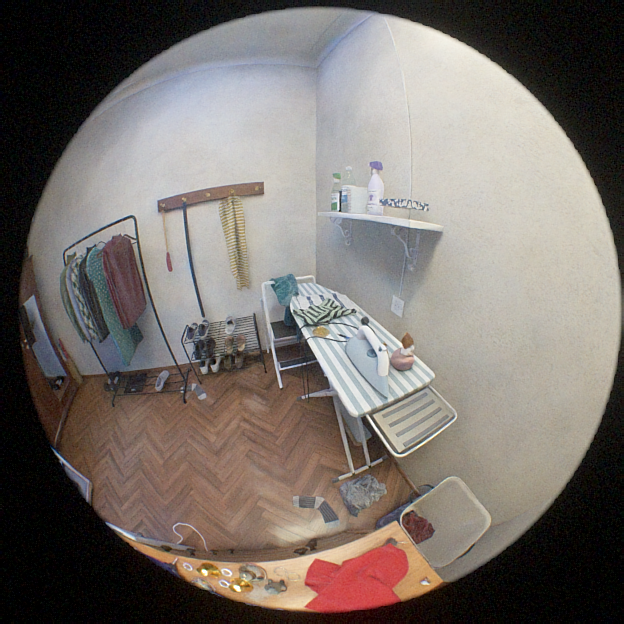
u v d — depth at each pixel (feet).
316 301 4.052
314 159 4.746
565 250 0.626
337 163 3.775
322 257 5.680
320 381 5.869
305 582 0.325
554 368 0.806
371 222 3.240
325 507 2.597
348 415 4.414
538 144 0.423
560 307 0.766
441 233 1.981
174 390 4.734
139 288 3.982
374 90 1.886
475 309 1.737
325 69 2.661
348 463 3.556
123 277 3.201
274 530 2.056
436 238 2.073
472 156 1.209
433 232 2.092
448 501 1.650
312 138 4.396
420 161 1.883
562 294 0.734
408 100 1.497
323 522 2.297
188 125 2.909
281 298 4.849
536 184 0.691
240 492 2.745
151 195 3.468
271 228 5.300
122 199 3.021
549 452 0.557
